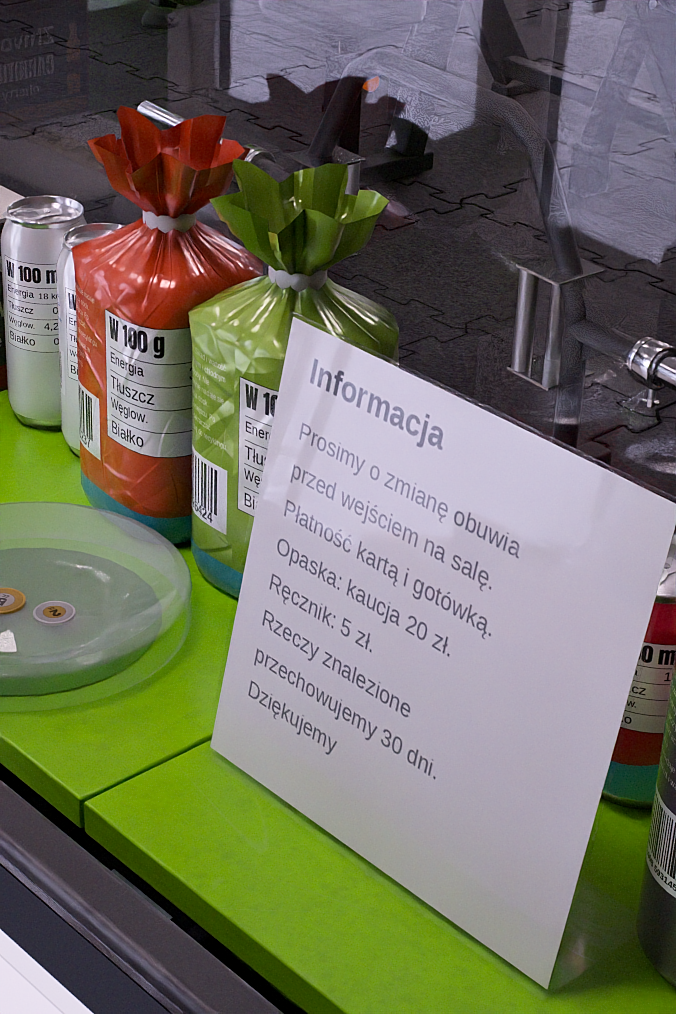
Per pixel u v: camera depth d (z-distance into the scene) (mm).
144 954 695
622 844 880
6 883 749
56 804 912
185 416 1044
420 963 809
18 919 749
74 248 1058
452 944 820
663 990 801
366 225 950
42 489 1139
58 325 1139
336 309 974
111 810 887
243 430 985
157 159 996
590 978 805
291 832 879
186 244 1031
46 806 1274
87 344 1063
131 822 880
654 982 805
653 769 883
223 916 831
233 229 968
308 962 807
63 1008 739
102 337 1047
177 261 1021
